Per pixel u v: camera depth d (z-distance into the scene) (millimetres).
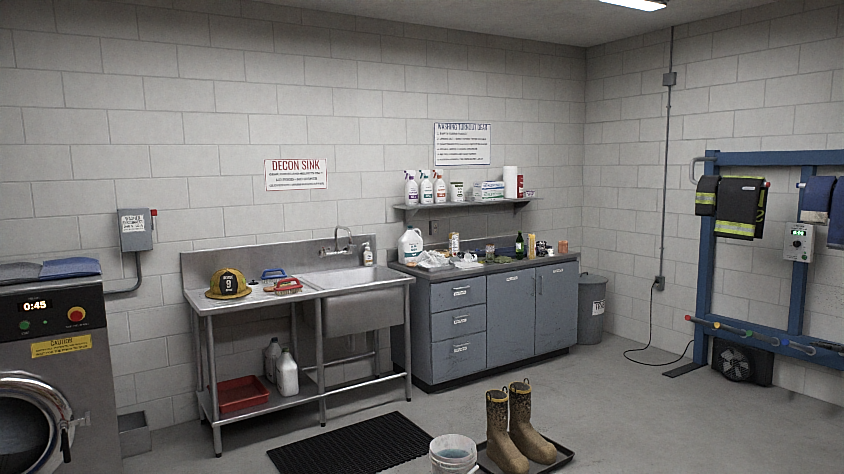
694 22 4183
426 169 4297
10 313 2006
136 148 3197
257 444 3234
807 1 3528
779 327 3860
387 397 3845
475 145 4523
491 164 4644
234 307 3000
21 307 2021
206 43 3334
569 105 5061
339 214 3941
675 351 4586
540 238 5060
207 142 3403
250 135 3539
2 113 2847
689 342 4400
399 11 3750
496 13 3849
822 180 3186
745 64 3892
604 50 4920
